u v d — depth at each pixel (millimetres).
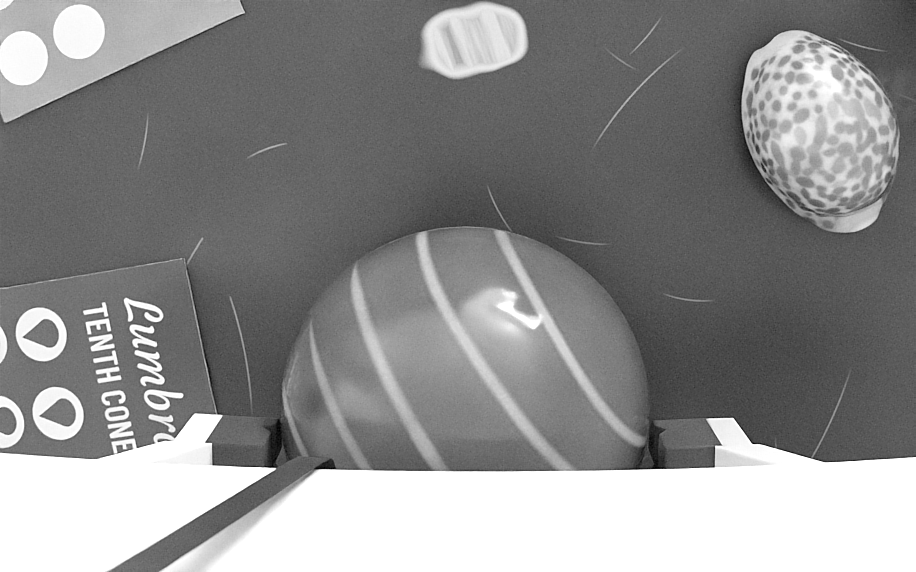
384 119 220
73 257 210
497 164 222
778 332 226
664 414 222
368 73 220
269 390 213
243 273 214
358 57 220
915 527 125
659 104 227
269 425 176
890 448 227
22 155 210
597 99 225
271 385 213
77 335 208
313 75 219
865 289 229
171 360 210
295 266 215
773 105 210
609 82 226
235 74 217
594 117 225
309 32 219
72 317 208
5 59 210
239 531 116
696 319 224
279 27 219
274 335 214
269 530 117
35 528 110
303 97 218
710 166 227
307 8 220
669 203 225
